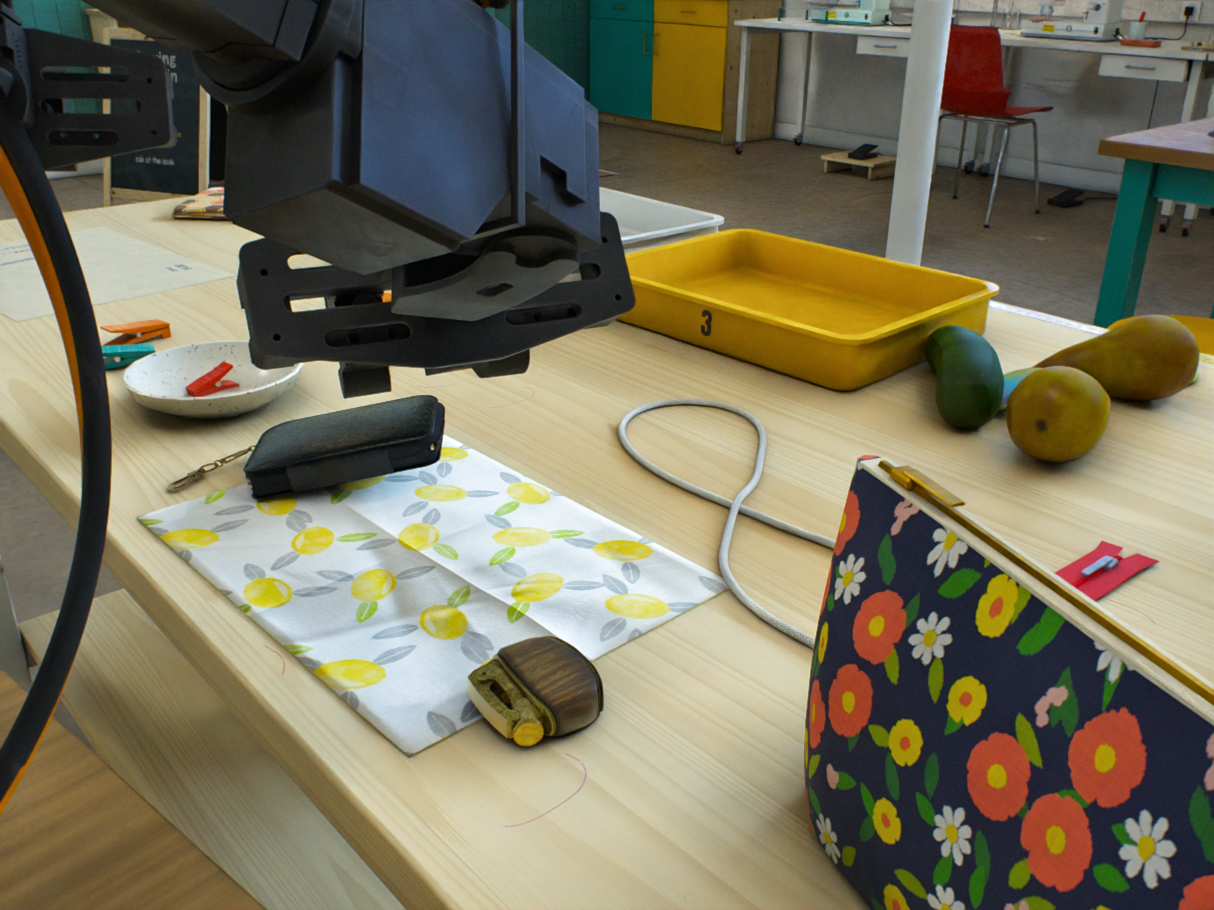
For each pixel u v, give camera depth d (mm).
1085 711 306
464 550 607
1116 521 647
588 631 536
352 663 510
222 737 1251
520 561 596
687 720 477
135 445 732
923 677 355
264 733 494
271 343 396
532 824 419
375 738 464
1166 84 5265
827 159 5980
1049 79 5685
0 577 1383
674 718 478
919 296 990
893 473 391
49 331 945
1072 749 306
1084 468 713
